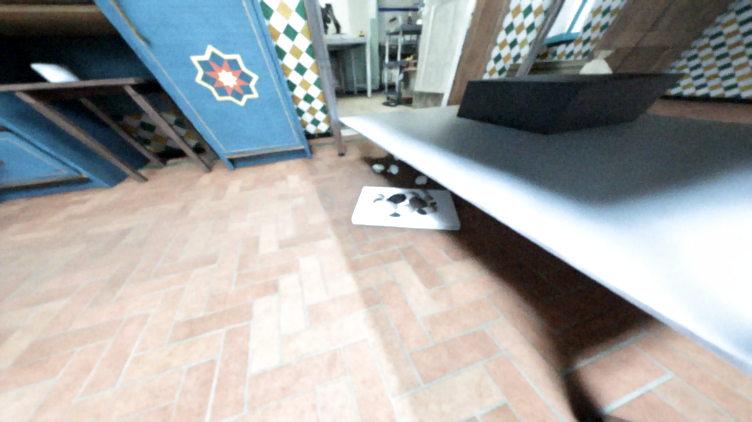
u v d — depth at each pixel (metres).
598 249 0.216
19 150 0.677
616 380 0.272
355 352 0.315
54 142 0.730
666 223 0.243
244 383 0.290
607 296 0.368
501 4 1.062
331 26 3.029
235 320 0.366
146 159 1.123
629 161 0.391
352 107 2.509
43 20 0.569
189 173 0.968
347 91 3.999
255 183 0.838
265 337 0.340
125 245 0.554
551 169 0.379
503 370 0.287
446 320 0.348
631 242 0.221
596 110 0.532
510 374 0.283
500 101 0.629
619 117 0.590
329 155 1.083
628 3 1.239
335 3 2.850
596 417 0.238
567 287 0.387
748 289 0.172
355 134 1.415
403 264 0.452
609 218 0.256
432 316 0.354
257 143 0.889
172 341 0.342
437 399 0.266
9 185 0.760
